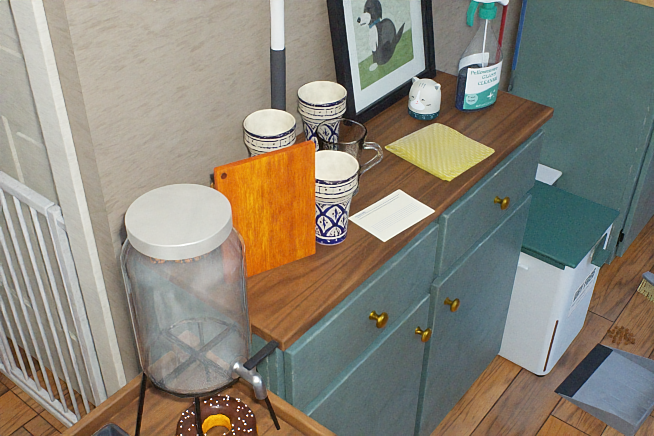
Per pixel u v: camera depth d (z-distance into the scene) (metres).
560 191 2.030
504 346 2.064
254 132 1.311
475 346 1.811
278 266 1.181
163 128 1.208
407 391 1.547
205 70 1.233
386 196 1.334
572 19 2.017
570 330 2.051
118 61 1.086
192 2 1.155
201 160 1.309
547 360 2.000
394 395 1.495
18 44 1.337
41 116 1.132
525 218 1.738
